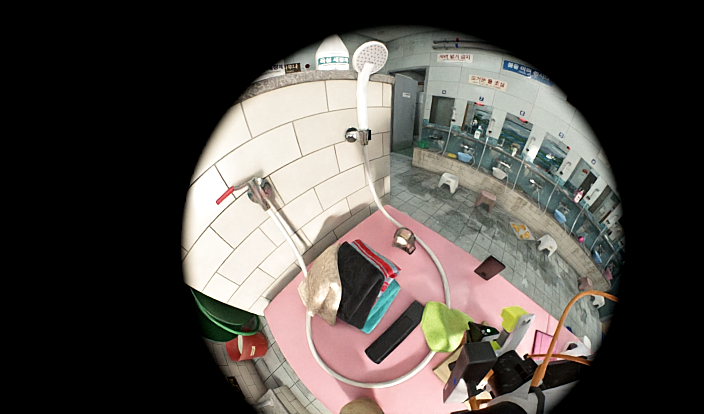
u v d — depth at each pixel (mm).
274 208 248
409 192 1862
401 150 3188
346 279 300
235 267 189
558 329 66
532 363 67
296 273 419
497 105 991
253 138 110
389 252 441
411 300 354
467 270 416
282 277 364
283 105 114
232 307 199
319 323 291
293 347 232
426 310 324
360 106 204
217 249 129
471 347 94
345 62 136
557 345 216
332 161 319
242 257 205
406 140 3096
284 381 458
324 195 370
